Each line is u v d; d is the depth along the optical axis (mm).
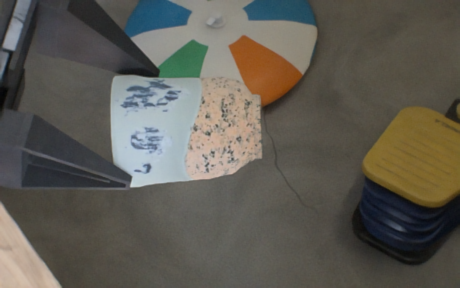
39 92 2322
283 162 2184
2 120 736
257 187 2159
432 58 2291
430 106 2228
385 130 2079
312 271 2054
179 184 2176
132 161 790
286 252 2079
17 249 1127
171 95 794
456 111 2149
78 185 791
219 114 789
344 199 2130
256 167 2183
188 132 787
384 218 2015
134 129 784
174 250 2099
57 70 2349
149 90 797
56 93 2317
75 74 2339
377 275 2039
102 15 798
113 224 2139
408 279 2029
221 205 2144
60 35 805
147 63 822
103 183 795
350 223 2101
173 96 794
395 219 1995
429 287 2017
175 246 2104
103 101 2296
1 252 1126
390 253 2044
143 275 2076
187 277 2067
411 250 2039
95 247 2115
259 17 2272
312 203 2130
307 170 2170
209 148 790
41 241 2131
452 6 2360
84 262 2100
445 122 2141
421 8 2363
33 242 2131
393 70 2282
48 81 2335
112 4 2434
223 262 2078
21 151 732
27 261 1118
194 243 2104
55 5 777
